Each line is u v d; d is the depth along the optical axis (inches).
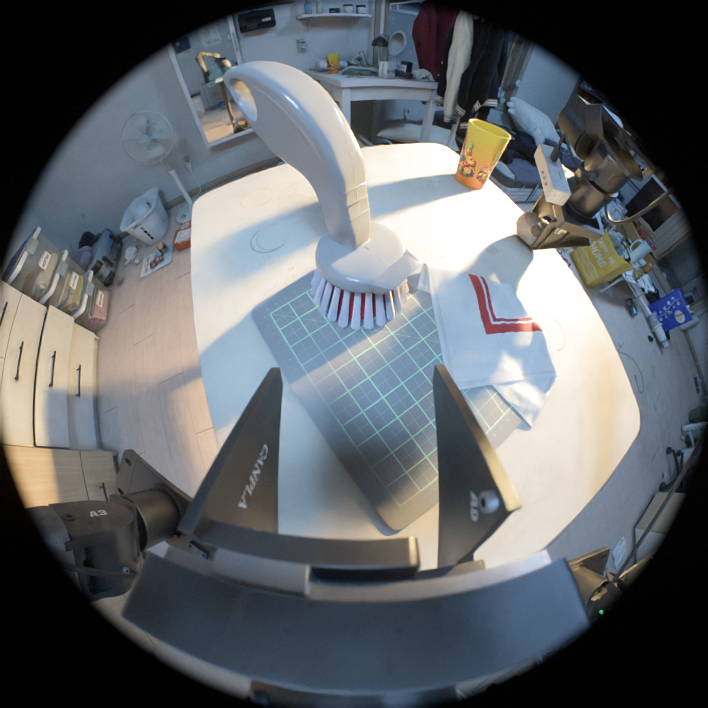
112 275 45.70
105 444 32.84
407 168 14.75
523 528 7.35
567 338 10.31
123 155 31.65
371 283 7.69
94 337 38.92
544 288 11.34
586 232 7.58
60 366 25.39
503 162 47.88
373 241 8.18
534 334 9.59
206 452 34.08
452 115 31.64
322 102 4.01
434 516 7.82
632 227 45.42
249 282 11.13
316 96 3.88
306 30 23.01
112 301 44.35
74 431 25.75
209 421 35.80
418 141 47.83
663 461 29.01
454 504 2.82
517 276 11.51
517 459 8.43
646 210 3.38
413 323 10.27
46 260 21.64
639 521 24.11
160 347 40.05
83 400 30.67
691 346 40.49
